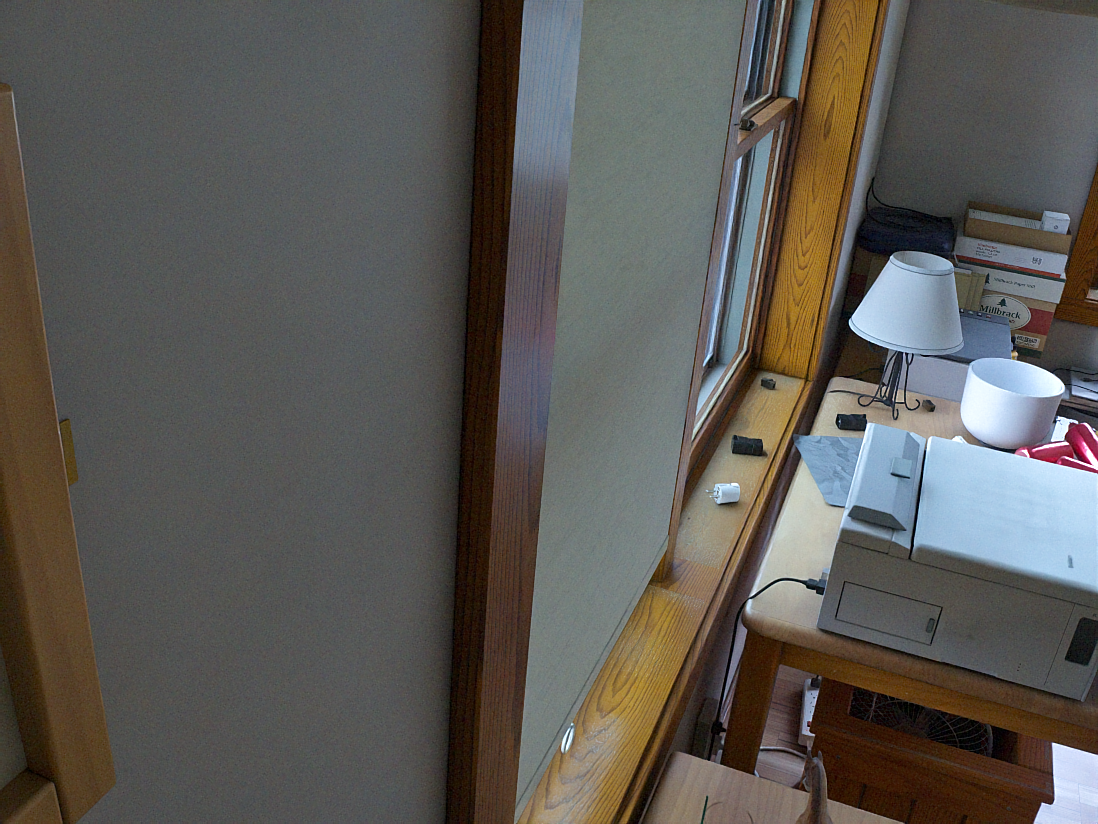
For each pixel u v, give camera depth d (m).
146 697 0.315
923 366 2.709
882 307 2.258
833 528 1.929
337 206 0.355
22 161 0.207
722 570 1.729
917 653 1.596
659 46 0.964
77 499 0.268
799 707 2.576
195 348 0.300
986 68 3.089
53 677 0.250
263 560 0.362
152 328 0.280
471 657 0.562
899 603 1.574
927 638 1.580
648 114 0.982
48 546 0.239
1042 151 3.122
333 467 0.395
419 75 0.387
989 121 3.144
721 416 2.238
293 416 0.359
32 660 0.243
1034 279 3.011
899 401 2.469
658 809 1.287
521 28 0.419
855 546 1.566
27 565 0.234
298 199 0.332
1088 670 1.504
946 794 1.770
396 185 0.390
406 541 0.476
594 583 1.221
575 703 1.267
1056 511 1.644
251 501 0.346
